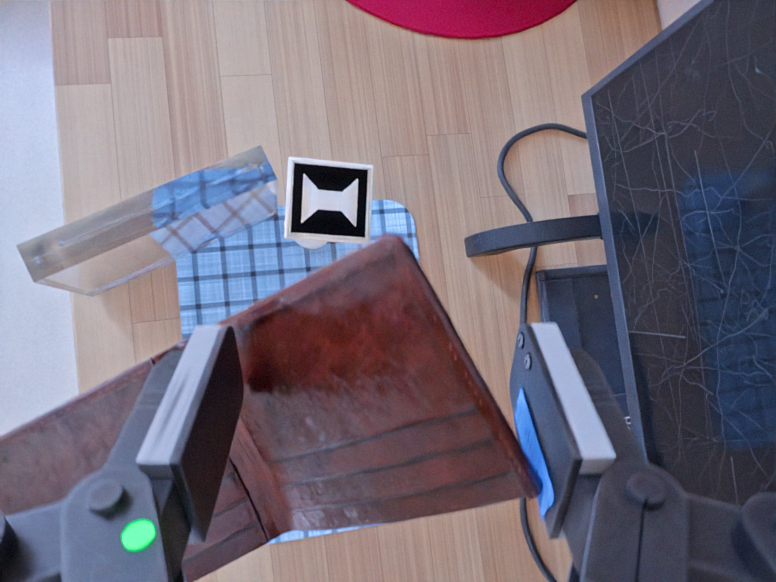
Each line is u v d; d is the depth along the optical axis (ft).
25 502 0.436
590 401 0.310
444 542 1.470
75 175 1.372
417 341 0.320
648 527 0.241
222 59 1.472
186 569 0.443
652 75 1.161
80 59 1.400
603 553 0.231
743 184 0.970
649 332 1.263
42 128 4.387
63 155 1.371
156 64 1.436
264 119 1.479
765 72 0.902
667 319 1.200
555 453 0.306
